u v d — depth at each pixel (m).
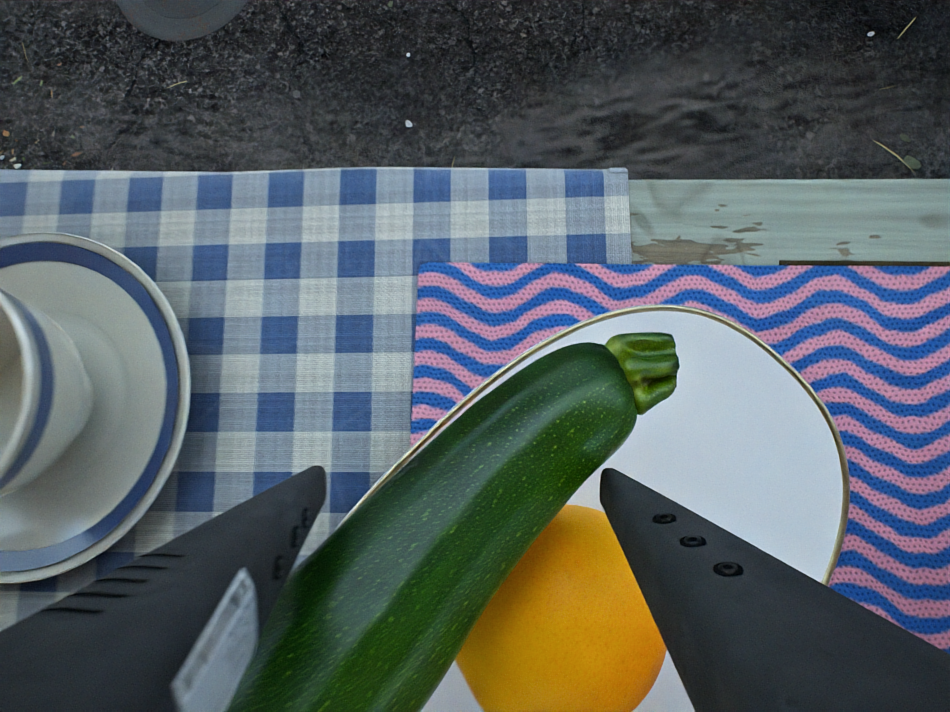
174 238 0.267
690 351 0.222
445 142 1.079
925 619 0.220
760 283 0.243
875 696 0.070
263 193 0.267
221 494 0.249
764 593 0.094
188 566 0.101
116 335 0.256
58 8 1.187
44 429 0.206
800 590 0.095
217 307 0.261
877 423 0.232
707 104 1.050
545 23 1.097
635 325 0.223
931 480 0.227
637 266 0.248
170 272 0.265
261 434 0.251
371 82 1.108
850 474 0.230
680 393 0.224
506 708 0.165
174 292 0.263
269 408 0.252
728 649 0.086
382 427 0.247
